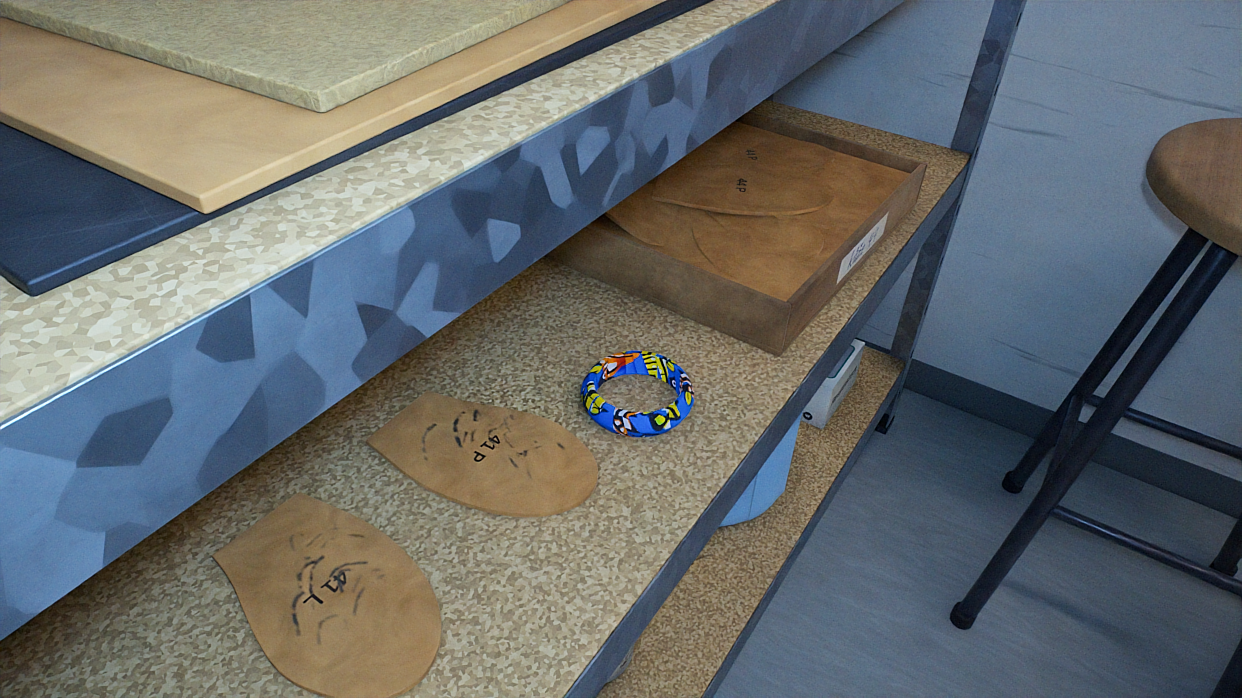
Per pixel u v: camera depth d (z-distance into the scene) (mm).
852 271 760
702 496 552
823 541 1078
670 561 513
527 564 504
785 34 361
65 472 151
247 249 181
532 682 445
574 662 455
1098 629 989
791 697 909
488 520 530
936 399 1301
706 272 673
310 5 268
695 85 306
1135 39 919
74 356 151
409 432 584
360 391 621
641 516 537
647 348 673
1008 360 1202
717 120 334
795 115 1057
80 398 148
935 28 1026
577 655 458
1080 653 963
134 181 194
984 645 967
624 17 300
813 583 1027
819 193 791
